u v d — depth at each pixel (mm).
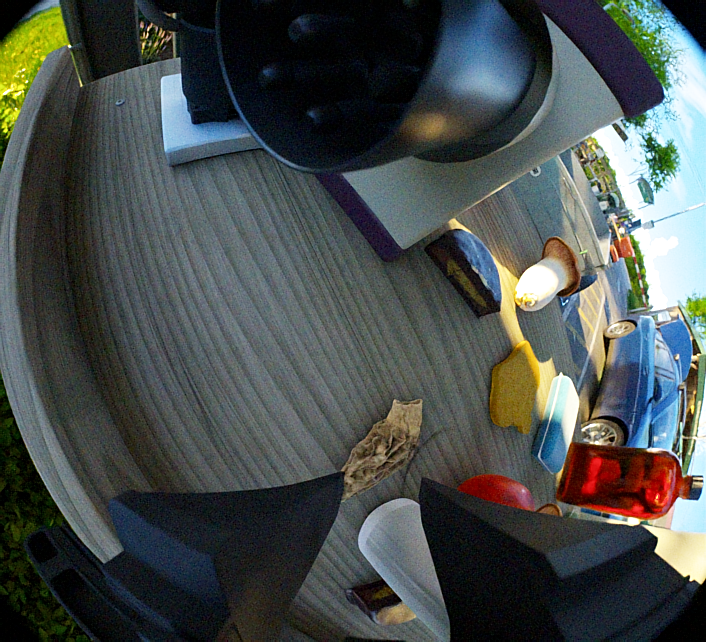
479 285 159
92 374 76
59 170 66
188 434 95
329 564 107
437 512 63
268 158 133
